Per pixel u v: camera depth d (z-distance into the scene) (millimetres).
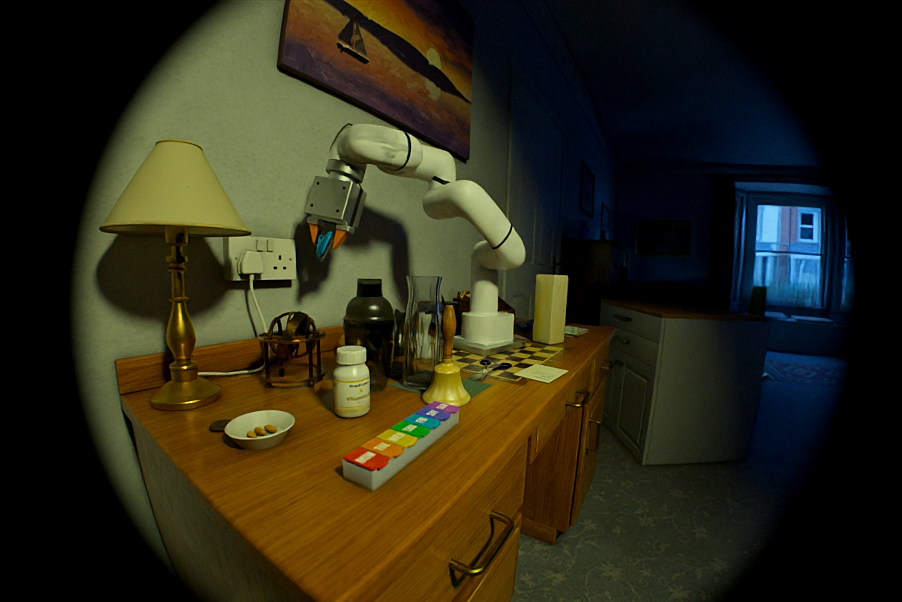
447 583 358
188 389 487
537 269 2290
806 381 2932
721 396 1617
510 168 1743
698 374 1604
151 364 533
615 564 1049
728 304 4520
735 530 1142
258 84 658
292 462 367
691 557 1043
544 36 2053
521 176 1930
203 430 417
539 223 2245
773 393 2664
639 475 1578
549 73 2206
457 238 1392
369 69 882
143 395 504
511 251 833
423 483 344
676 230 4867
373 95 907
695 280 4797
